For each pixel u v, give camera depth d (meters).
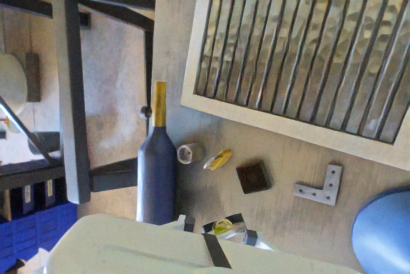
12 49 2.449
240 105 0.455
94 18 1.814
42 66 2.228
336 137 0.376
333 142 0.378
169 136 0.565
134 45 1.656
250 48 0.429
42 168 1.848
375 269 0.362
